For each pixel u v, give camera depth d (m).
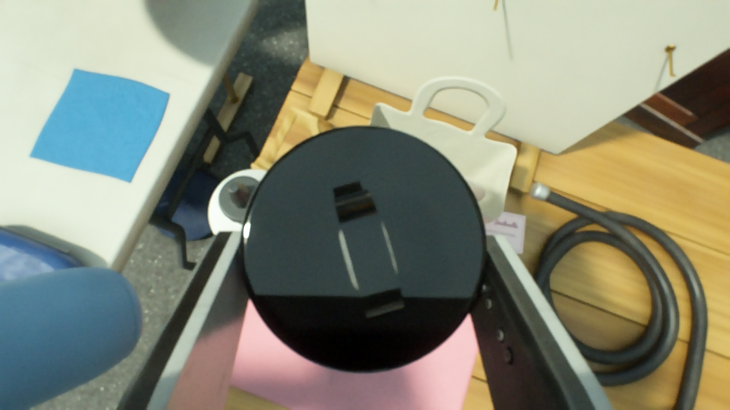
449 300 0.096
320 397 0.506
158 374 0.067
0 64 0.582
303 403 0.503
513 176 0.581
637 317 0.564
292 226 0.096
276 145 0.506
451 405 0.515
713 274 0.587
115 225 0.540
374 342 0.096
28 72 0.582
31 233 0.530
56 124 0.566
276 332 0.095
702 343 0.543
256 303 0.095
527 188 0.578
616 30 0.363
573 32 0.381
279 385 0.506
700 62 0.362
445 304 0.096
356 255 0.068
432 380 0.521
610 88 0.431
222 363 0.091
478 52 0.453
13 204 0.537
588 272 0.574
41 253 0.485
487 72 0.479
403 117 0.448
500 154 0.462
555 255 0.540
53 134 0.562
